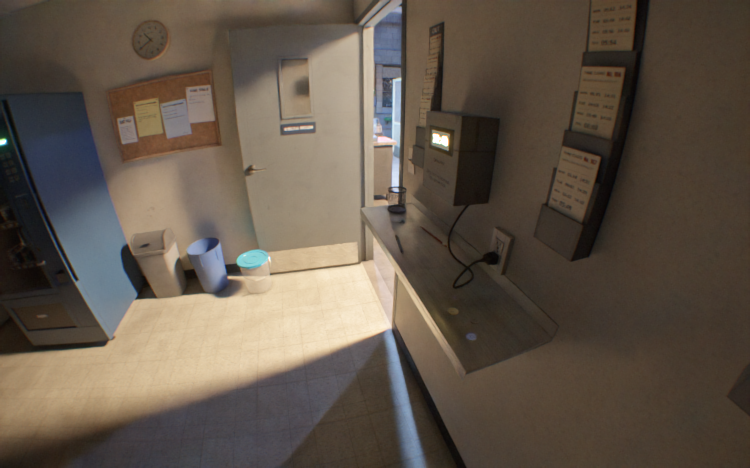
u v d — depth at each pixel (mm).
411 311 1515
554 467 532
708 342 243
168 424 1197
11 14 954
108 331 1596
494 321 627
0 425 875
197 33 1550
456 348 562
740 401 159
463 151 667
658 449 293
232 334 1854
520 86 551
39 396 1122
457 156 673
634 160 341
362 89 1983
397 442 1220
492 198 739
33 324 1347
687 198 267
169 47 1533
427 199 1148
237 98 1761
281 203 2224
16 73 1155
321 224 2396
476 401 918
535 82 506
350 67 1840
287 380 1548
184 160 1962
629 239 371
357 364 1670
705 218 245
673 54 235
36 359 1359
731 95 183
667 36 234
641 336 352
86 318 1463
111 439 1039
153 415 1225
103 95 1515
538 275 602
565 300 526
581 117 400
